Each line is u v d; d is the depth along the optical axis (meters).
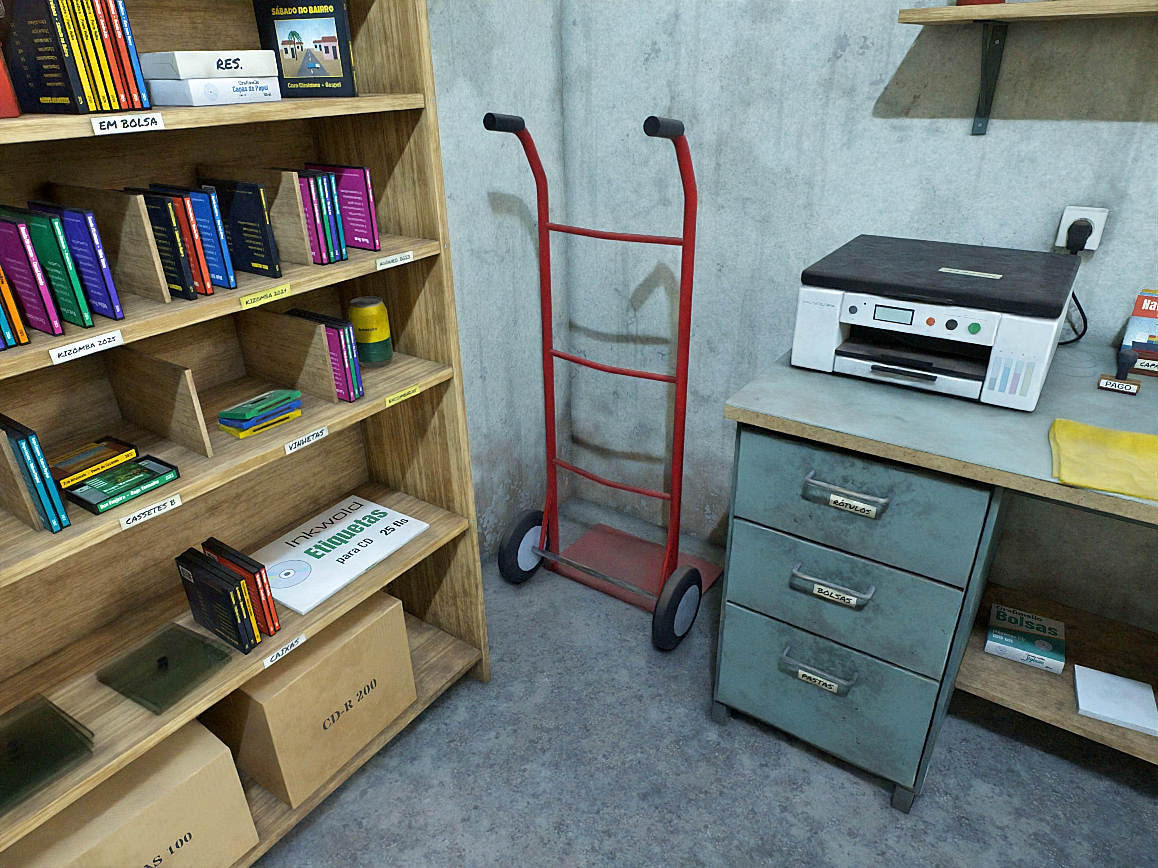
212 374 1.263
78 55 0.782
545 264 1.648
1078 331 1.419
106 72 0.804
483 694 1.643
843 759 1.395
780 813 1.368
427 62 1.114
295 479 1.457
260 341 1.247
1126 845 1.298
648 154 1.787
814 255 1.651
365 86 1.190
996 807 1.369
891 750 1.306
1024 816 1.351
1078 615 1.556
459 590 1.583
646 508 2.223
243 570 1.137
